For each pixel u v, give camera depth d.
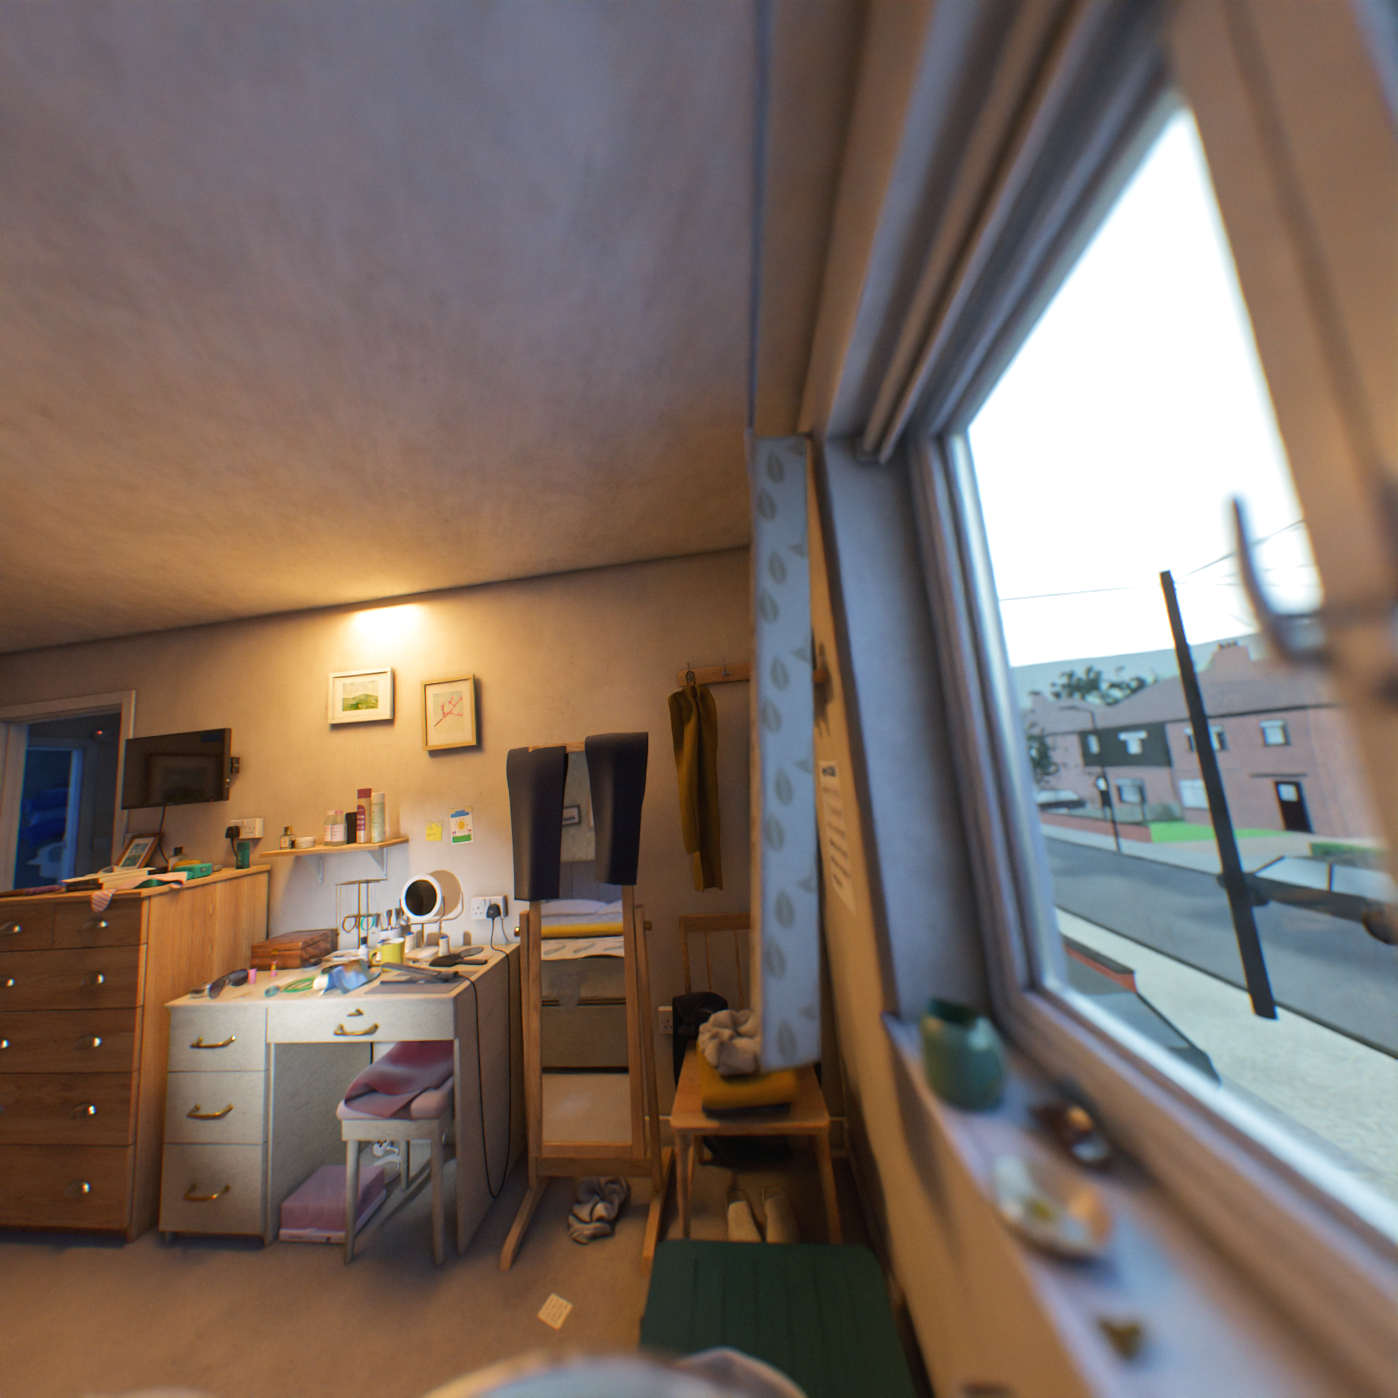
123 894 1.620
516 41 0.577
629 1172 1.489
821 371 0.961
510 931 1.893
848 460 0.981
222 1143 1.497
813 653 1.373
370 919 1.979
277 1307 1.273
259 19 0.545
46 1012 1.620
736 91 0.636
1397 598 0.281
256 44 0.562
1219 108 0.348
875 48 0.560
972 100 0.490
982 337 0.666
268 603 2.092
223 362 0.955
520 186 0.717
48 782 4.511
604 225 0.776
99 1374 1.154
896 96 0.519
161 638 2.292
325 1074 1.693
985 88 0.482
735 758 1.852
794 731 0.948
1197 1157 0.454
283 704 2.157
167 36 0.551
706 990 1.767
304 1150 1.591
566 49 0.587
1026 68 0.428
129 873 1.806
